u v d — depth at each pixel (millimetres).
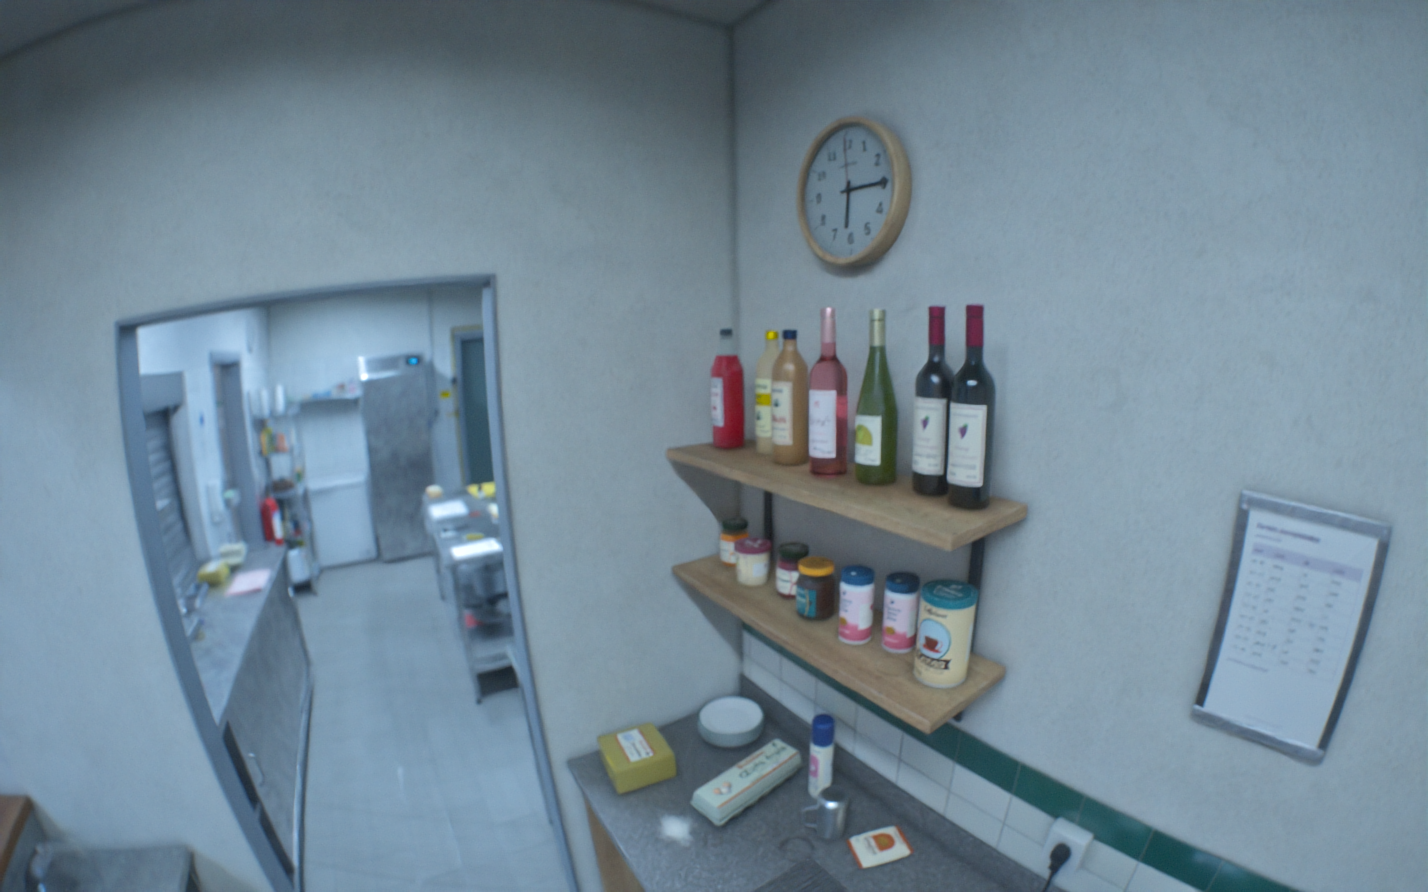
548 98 1161
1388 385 384
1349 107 342
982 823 1016
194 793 847
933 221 986
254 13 715
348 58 880
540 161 1183
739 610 1248
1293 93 409
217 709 1346
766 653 1623
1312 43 354
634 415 1425
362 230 990
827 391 1068
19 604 545
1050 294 818
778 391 1202
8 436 517
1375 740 383
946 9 848
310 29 808
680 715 1644
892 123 1017
